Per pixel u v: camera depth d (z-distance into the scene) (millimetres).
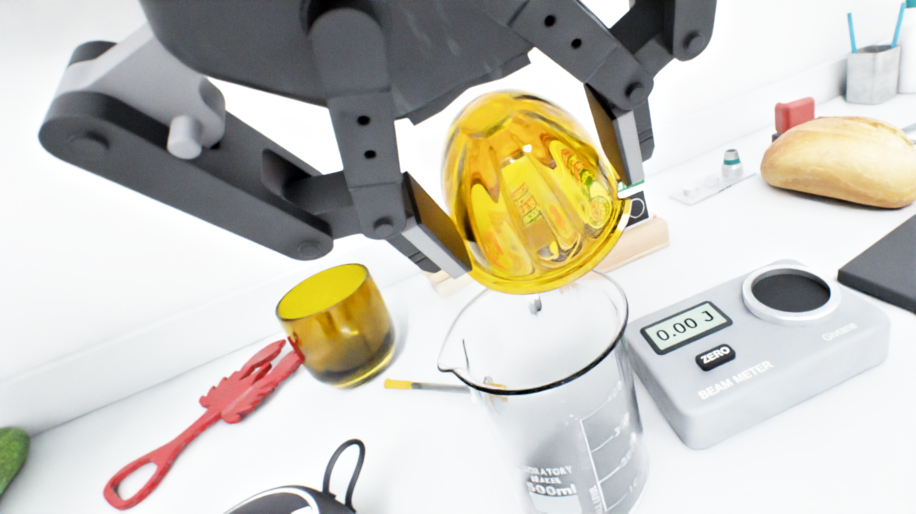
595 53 101
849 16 660
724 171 569
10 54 365
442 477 292
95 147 79
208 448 365
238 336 480
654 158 630
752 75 676
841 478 237
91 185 408
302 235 114
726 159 562
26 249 404
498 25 94
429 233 134
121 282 438
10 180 387
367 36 77
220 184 95
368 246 508
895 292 323
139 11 387
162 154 86
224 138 102
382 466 311
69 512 341
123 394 454
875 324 275
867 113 654
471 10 90
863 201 431
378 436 335
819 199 481
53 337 430
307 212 115
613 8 558
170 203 94
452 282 481
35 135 385
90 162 82
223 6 73
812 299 303
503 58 101
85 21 376
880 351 280
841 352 269
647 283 423
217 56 78
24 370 429
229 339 478
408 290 513
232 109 433
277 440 355
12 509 357
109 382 446
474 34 94
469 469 293
